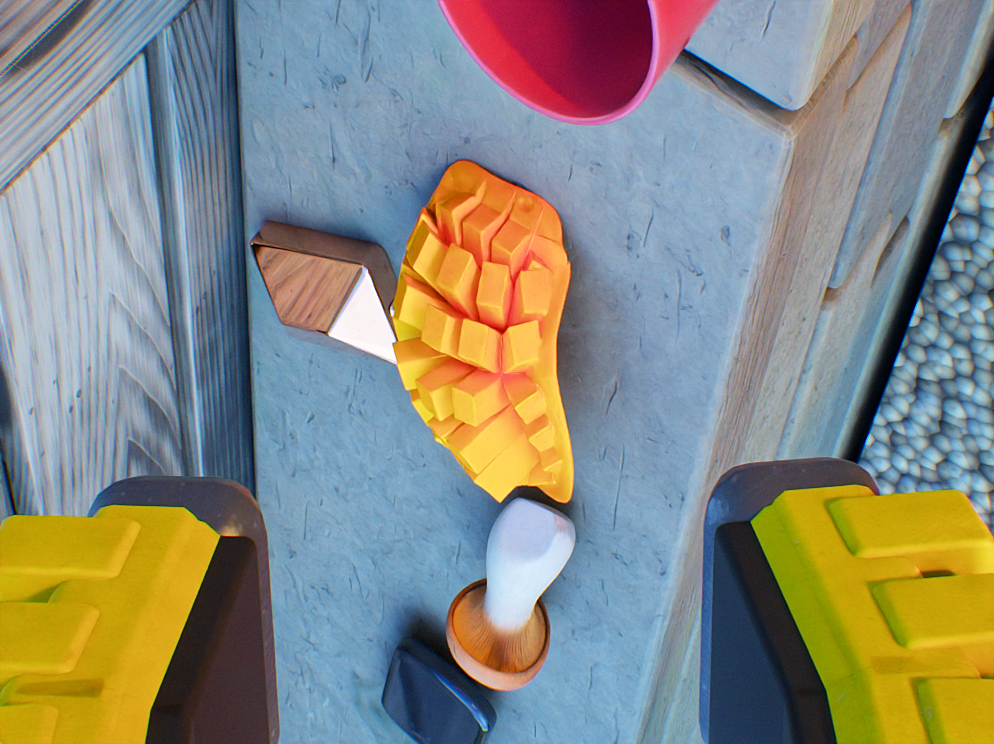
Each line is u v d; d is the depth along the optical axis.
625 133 0.686
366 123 0.778
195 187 0.853
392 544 0.990
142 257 0.838
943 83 1.101
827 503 0.140
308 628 1.118
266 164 0.843
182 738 0.120
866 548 0.134
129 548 0.136
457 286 0.729
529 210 0.737
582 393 0.801
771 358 0.985
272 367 0.953
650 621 0.880
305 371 0.935
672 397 0.765
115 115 0.765
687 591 0.888
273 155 0.835
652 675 0.916
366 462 0.953
